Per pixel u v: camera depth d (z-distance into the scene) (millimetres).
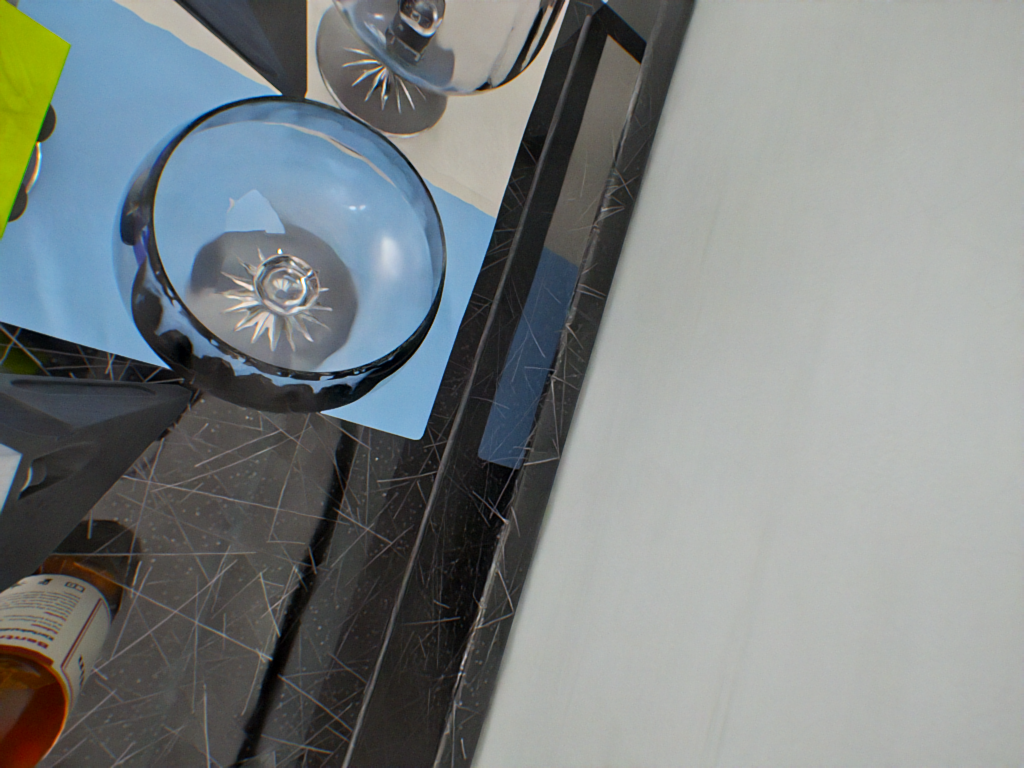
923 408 123
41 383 109
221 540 236
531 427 226
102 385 122
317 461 256
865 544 123
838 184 162
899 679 110
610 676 174
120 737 219
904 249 139
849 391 138
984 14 141
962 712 100
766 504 148
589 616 191
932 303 128
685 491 173
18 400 96
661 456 187
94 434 101
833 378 143
